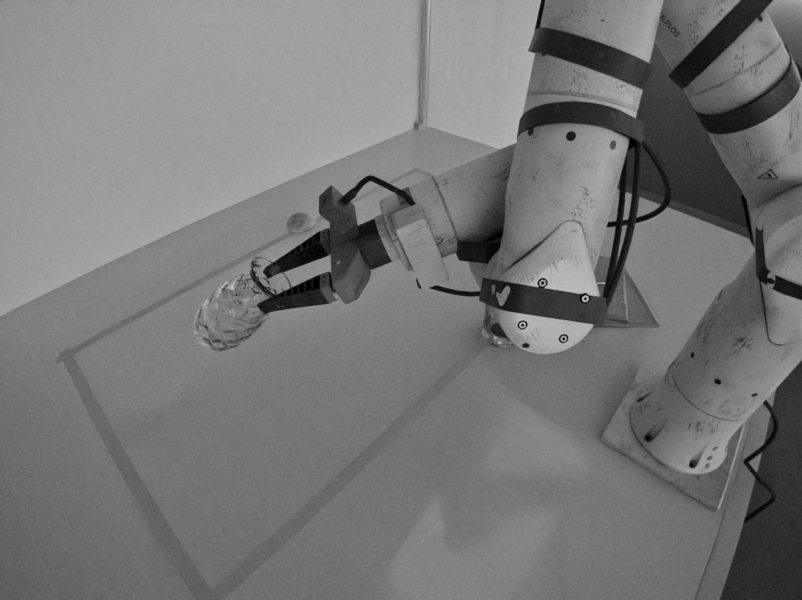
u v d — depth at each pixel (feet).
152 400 2.334
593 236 1.258
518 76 8.292
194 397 2.355
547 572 1.680
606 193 1.220
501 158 1.568
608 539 1.769
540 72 1.195
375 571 1.699
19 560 1.652
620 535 1.778
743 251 3.418
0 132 2.389
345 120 4.543
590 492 1.935
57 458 2.042
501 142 8.992
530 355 2.583
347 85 4.339
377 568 1.708
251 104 3.650
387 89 4.786
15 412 2.241
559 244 1.228
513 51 7.739
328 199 1.577
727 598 3.760
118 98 2.840
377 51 4.415
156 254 3.400
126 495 1.916
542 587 1.637
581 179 1.184
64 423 2.202
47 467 2.001
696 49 1.248
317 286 1.710
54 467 2.003
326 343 2.667
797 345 1.385
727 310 1.544
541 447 2.121
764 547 4.095
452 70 6.649
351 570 1.701
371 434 2.190
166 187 3.421
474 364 2.535
